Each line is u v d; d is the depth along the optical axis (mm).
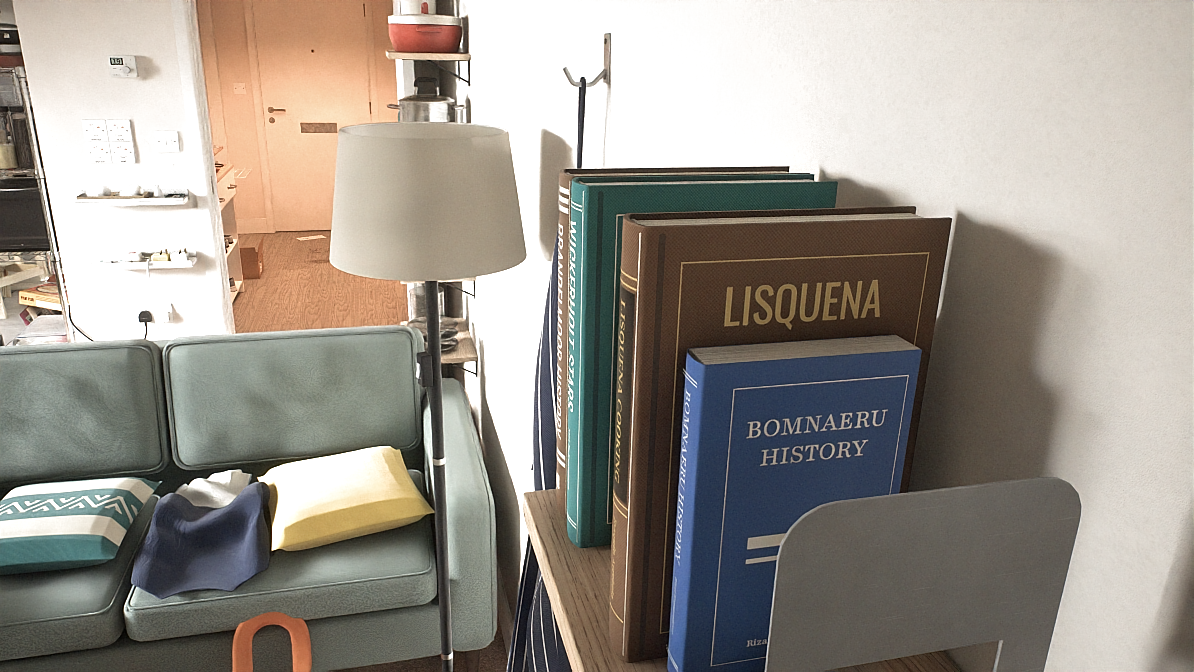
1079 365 366
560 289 542
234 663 1972
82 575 2001
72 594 1937
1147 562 339
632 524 424
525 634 1360
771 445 398
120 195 3531
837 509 291
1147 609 340
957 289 441
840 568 300
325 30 6946
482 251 1328
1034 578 326
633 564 431
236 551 2072
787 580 296
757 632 433
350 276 6088
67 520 2024
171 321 3808
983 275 421
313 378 2472
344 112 7184
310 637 2065
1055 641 389
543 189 1537
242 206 7223
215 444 2440
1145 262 331
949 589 317
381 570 2060
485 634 2168
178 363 2394
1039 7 376
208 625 1964
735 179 526
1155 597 336
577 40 1218
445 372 4204
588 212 479
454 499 2054
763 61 644
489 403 2594
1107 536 357
